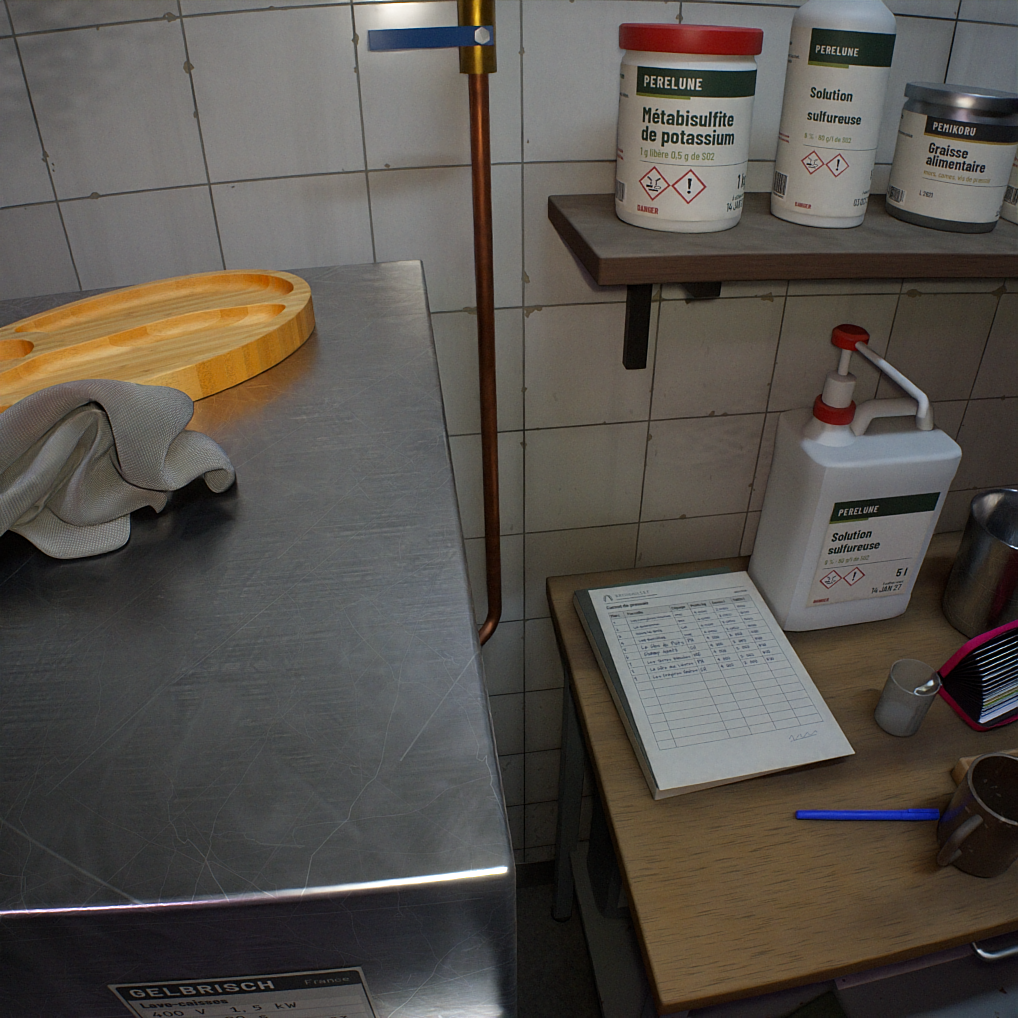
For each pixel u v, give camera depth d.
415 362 0.529
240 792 0.249
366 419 0.463
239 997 0.254
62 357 0.512
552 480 0.959
